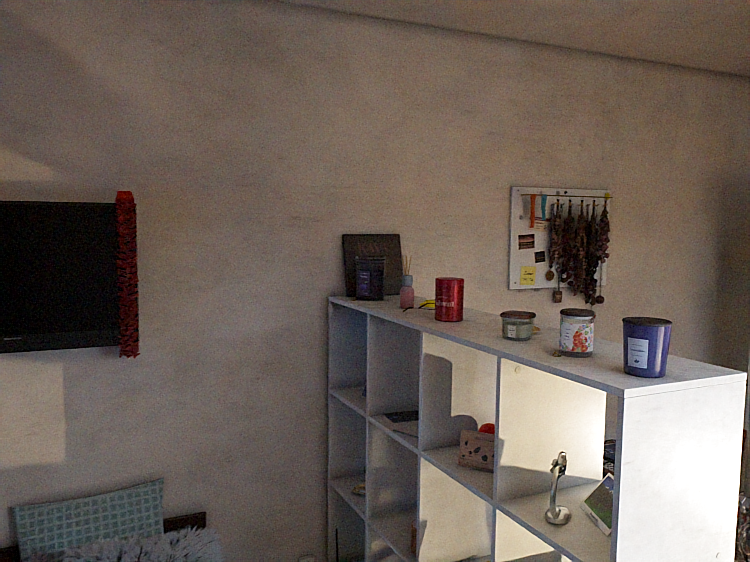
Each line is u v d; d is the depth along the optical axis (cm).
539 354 143.6
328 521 256.3
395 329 218.9
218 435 237.2
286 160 238.6
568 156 295.3
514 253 284.9
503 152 279.7
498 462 150.0
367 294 234.7
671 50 290.5
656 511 120.5
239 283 235.3
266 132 234.4
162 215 221.6
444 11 240.0
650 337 121.2
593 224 295.1
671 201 326.4
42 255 196.3
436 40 260.7
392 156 257.1
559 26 256.8
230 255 233.0
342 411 254.0
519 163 283.9
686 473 123.2
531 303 294.0
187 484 234.0
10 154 200.6
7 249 192.2
